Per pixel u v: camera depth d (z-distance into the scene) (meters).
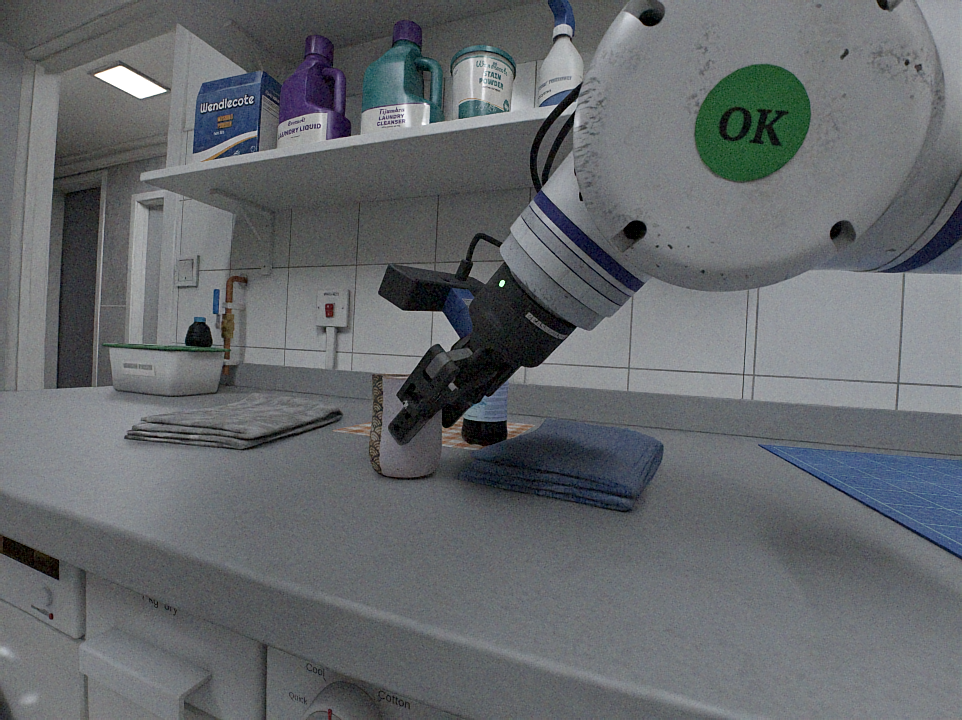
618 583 0.222
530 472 0.366
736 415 0.704
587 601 0.204
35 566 0.406
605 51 0.124
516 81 0.860
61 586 0.391
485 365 0.343
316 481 0.365
